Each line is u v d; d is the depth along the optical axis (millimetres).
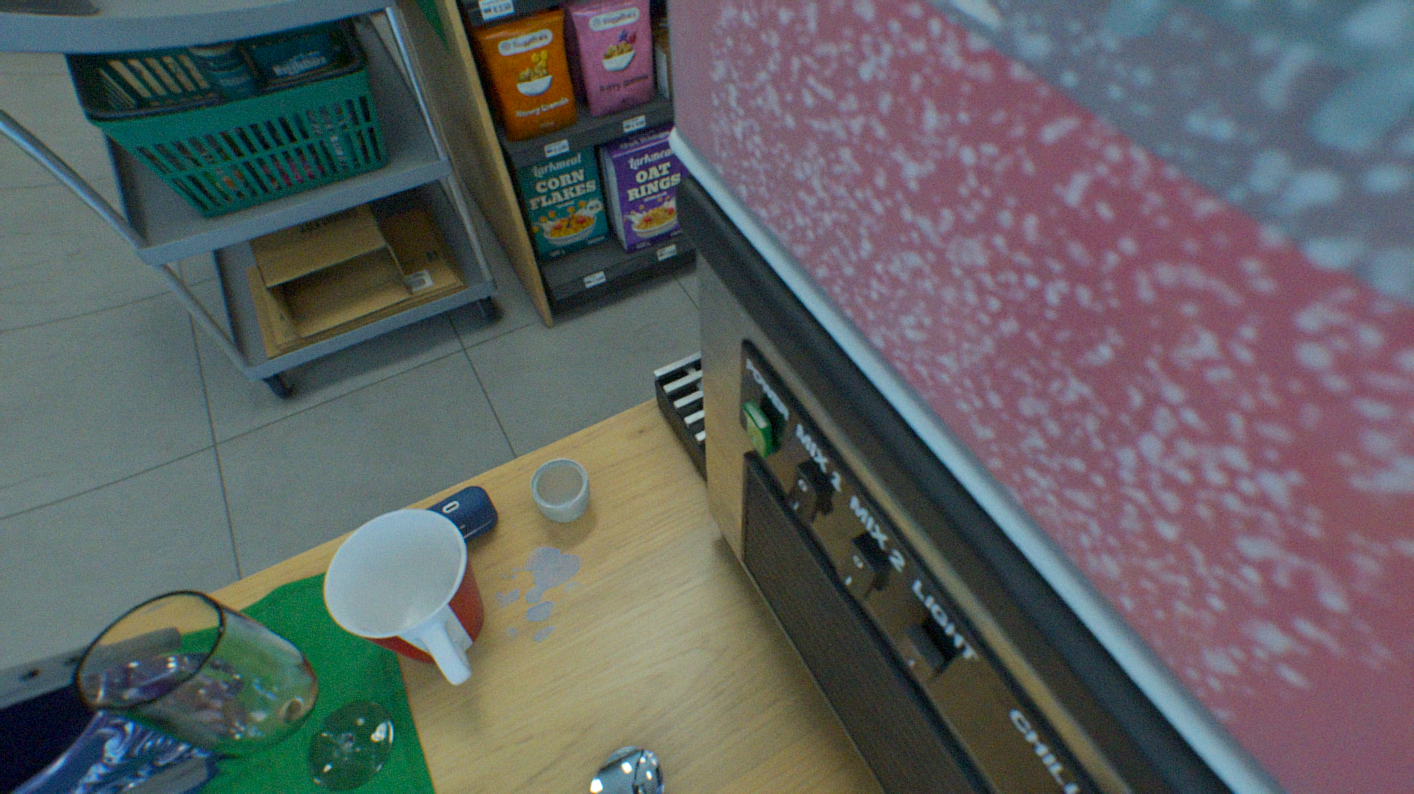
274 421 1783
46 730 481
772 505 412
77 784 434
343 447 1738
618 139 1739
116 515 1635
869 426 267
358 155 1503
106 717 433
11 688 338
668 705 534
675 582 589
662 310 2002
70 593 1534
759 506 438
